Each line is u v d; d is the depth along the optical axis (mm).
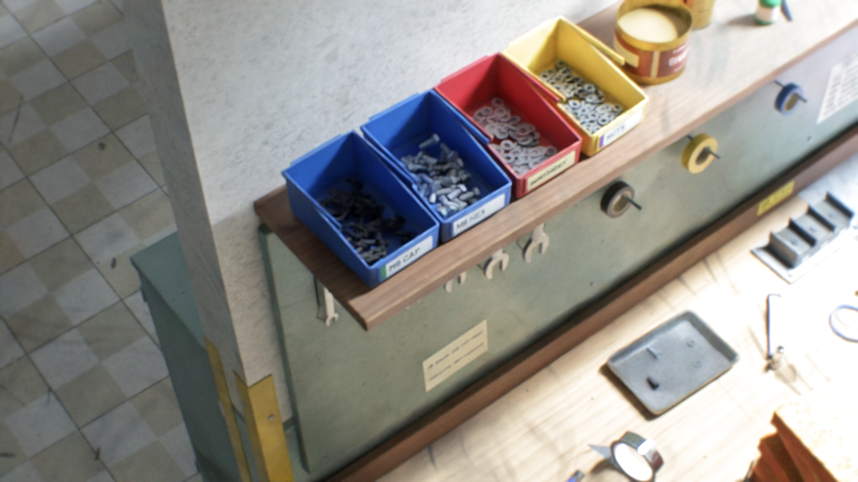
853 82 2513
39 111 4183
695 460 2268
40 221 3878
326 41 1541
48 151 4065
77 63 4325
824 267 2533
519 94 1693
